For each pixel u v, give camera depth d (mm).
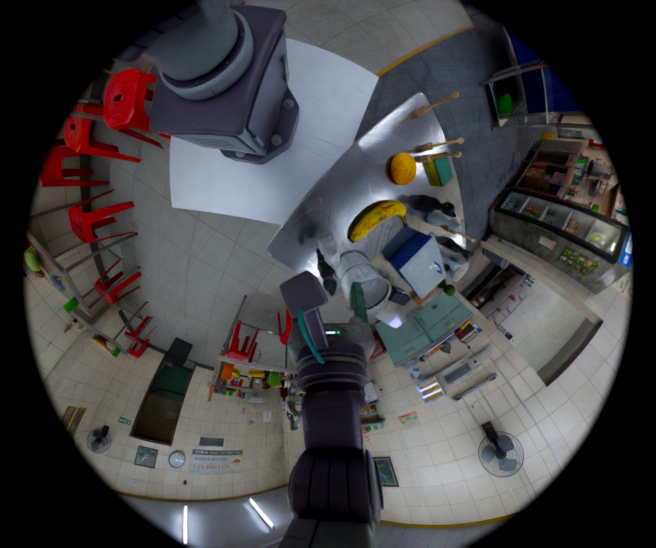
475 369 923
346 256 360
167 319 1269
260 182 289
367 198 273
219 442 1309
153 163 377
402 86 396
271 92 99
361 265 377
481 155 690
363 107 204
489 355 855
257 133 134
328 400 64
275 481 1148
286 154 261
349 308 368
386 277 443
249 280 1186
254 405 2526
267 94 95
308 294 72
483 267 2093
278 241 298
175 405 1609
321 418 56
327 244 279
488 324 1036
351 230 316
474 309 1267
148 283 878
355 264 383
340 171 230
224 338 1736
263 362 2535
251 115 97
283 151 251
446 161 207
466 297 2850
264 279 1215
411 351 1419
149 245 686
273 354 2299
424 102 134
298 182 311
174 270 910
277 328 1746
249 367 787
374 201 280
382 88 420
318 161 286
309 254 336
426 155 202
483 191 965
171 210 626
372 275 334
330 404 62
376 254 375
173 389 1861
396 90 422
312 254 338
